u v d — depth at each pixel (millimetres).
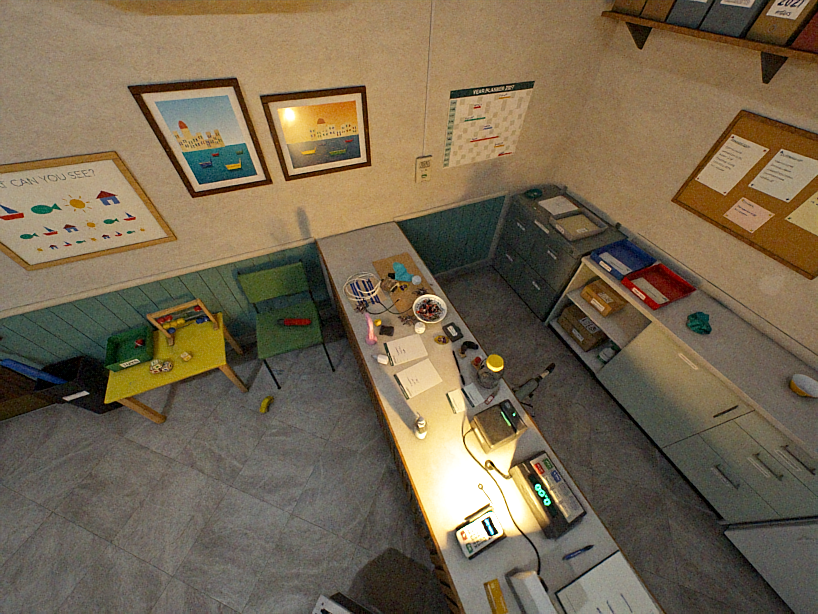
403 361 1628
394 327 1768
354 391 2461
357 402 2405
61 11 1122
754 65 1591
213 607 1665
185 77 1371
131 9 1182
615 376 2339
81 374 2008
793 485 1560
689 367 1834
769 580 1768
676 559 1863
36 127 1293
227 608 1664
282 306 2577
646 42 1965
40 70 1194
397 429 1405
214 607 1665
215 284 2160
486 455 1348
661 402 2064
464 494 1251
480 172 2470
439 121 2017
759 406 1567
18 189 1397
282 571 1764
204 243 1929
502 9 1714
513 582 1063
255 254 2112
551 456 1355
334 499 1991
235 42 1359
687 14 1566
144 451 2136
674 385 1949
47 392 1937
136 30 1222
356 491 2023
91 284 1821
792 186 1584
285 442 2201
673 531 1951
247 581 1733
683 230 2083
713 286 2012
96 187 1505
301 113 1646
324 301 2750
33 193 1427
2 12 1076
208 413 2313
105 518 1894
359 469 2106
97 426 2231
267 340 2181
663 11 1650
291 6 1354
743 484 1765
